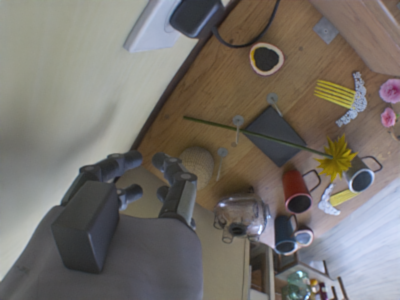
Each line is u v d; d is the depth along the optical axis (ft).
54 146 0.352
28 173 0.300
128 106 0.711
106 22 0.256
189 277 0.256
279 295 6.765
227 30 1.042
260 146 1.332
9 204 0.290
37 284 0.171
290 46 1.027
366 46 0.802
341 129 1.209
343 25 0.814
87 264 0.182
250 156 1.418
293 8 0.912
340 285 6.051
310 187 1.469
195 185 0.489
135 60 0.480
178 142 1.450
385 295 6.647
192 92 1.258
